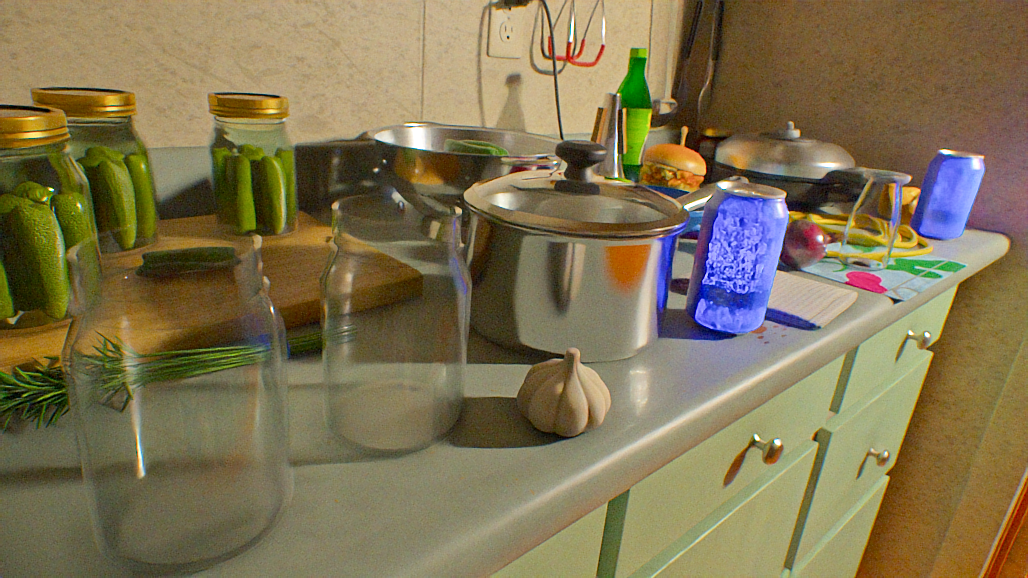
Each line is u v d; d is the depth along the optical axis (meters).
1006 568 1.204
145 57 0.654
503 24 0.934
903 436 1.117
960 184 0.881
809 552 0.954
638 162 0.945
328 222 0.768
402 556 0.278
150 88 0.665
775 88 1.234
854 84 1.130
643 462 0.379
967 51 1.004
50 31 0.598
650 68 1.206
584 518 0.435
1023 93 0.963
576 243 0.428
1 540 0.272
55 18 0.597
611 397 0.422
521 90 1.006
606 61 1.118
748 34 1.254
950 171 0.882
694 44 1.275
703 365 0.478
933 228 0.910
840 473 0.893
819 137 1.190
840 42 1.135
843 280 0.702
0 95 0.589
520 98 1.010
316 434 0.358
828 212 1.050
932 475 1.154
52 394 0.335
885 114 1.102
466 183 0.648
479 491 0.322
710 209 0.511
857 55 1.118
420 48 0.862
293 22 0.740
